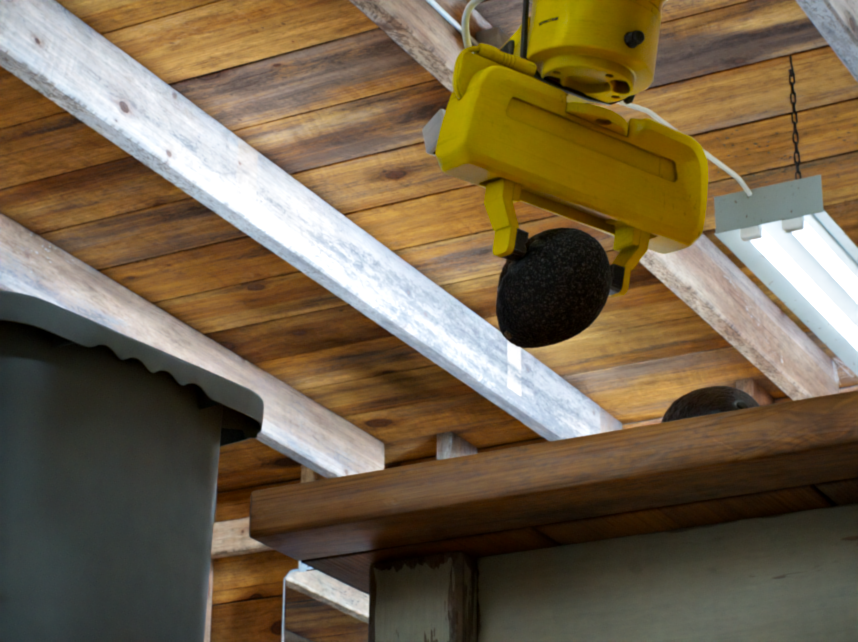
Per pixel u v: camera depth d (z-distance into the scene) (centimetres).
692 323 508.7
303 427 548.6
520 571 143.0
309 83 405.7
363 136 425.1
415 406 559.8
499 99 145.6
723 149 428.6
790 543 134.8
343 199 450.2
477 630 143.1
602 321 508.1
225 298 497.6
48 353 148.3
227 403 158.4
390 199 450.1
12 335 146.9
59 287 469.6
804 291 389.9
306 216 442.2
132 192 448.4
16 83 406.9
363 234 462.2
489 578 143.9
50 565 144.3
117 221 460.8
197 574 155.8
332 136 425.2
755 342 479.5
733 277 474.4
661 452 129.5
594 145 149.7
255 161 428.4
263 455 595.2
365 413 564.8
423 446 587.5
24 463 144.8
